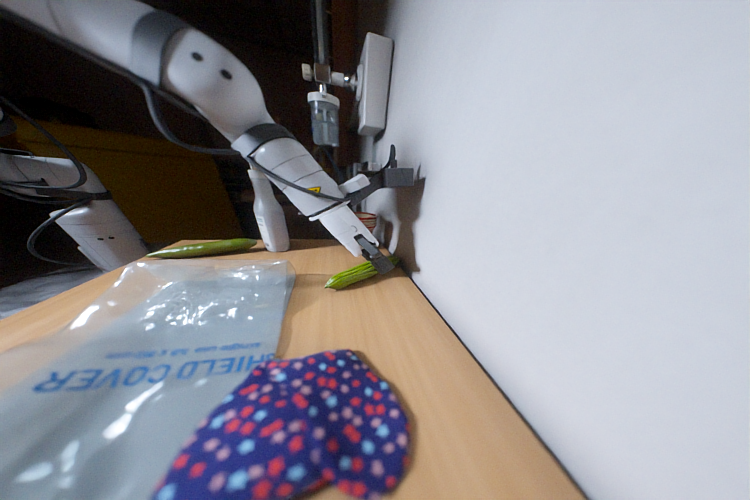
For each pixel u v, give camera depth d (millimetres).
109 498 100
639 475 97
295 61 2355
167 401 143
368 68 394
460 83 207
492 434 139
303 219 2053
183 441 123
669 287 85
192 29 154
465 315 220
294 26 1914
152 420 132
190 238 1557
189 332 204
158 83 156
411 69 318
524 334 152
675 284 83
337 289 303
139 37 143
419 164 309
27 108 1860
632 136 93
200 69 155
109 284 270
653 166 87
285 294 280
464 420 146
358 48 757
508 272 163
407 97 339
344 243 271
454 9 209
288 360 161
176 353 180
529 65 137
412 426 140
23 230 2217
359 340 211
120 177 1149
